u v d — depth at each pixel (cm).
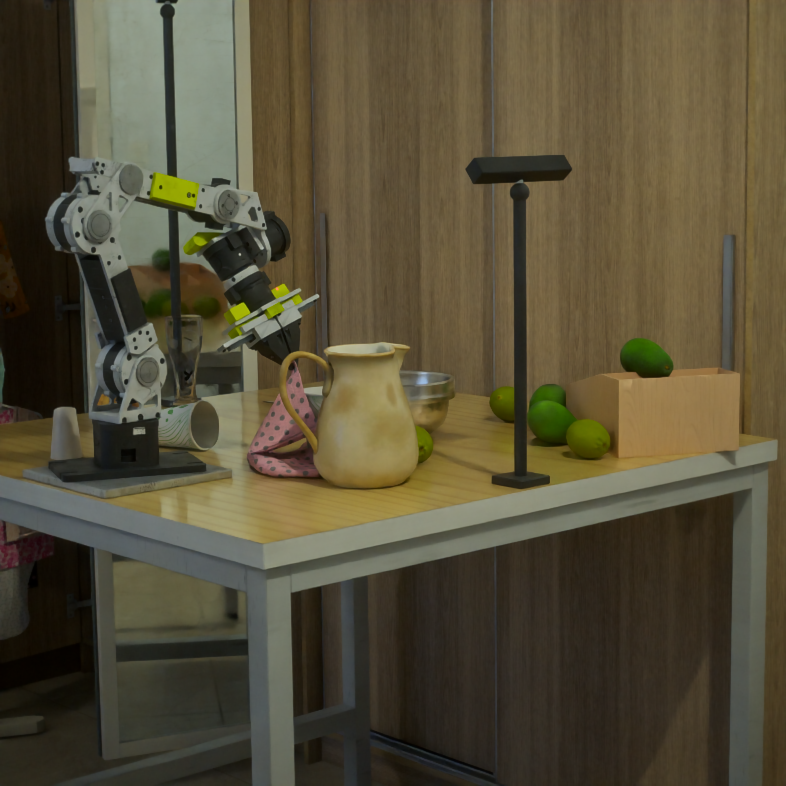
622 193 329.2
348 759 385.3
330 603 408.3
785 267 314.2
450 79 362.9
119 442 271.8
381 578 394.6
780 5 306.3
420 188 372.6
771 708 324.3
